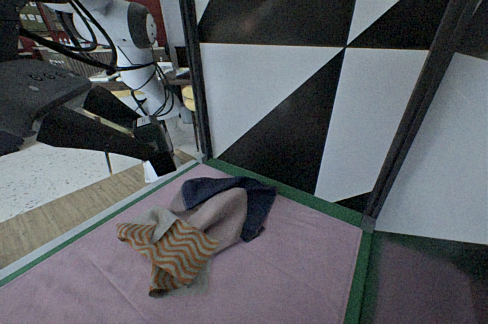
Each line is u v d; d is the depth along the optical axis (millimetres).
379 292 276
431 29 325
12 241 659
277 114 546
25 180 1796
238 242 460
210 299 360
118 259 423
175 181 651
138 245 439
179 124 2966
